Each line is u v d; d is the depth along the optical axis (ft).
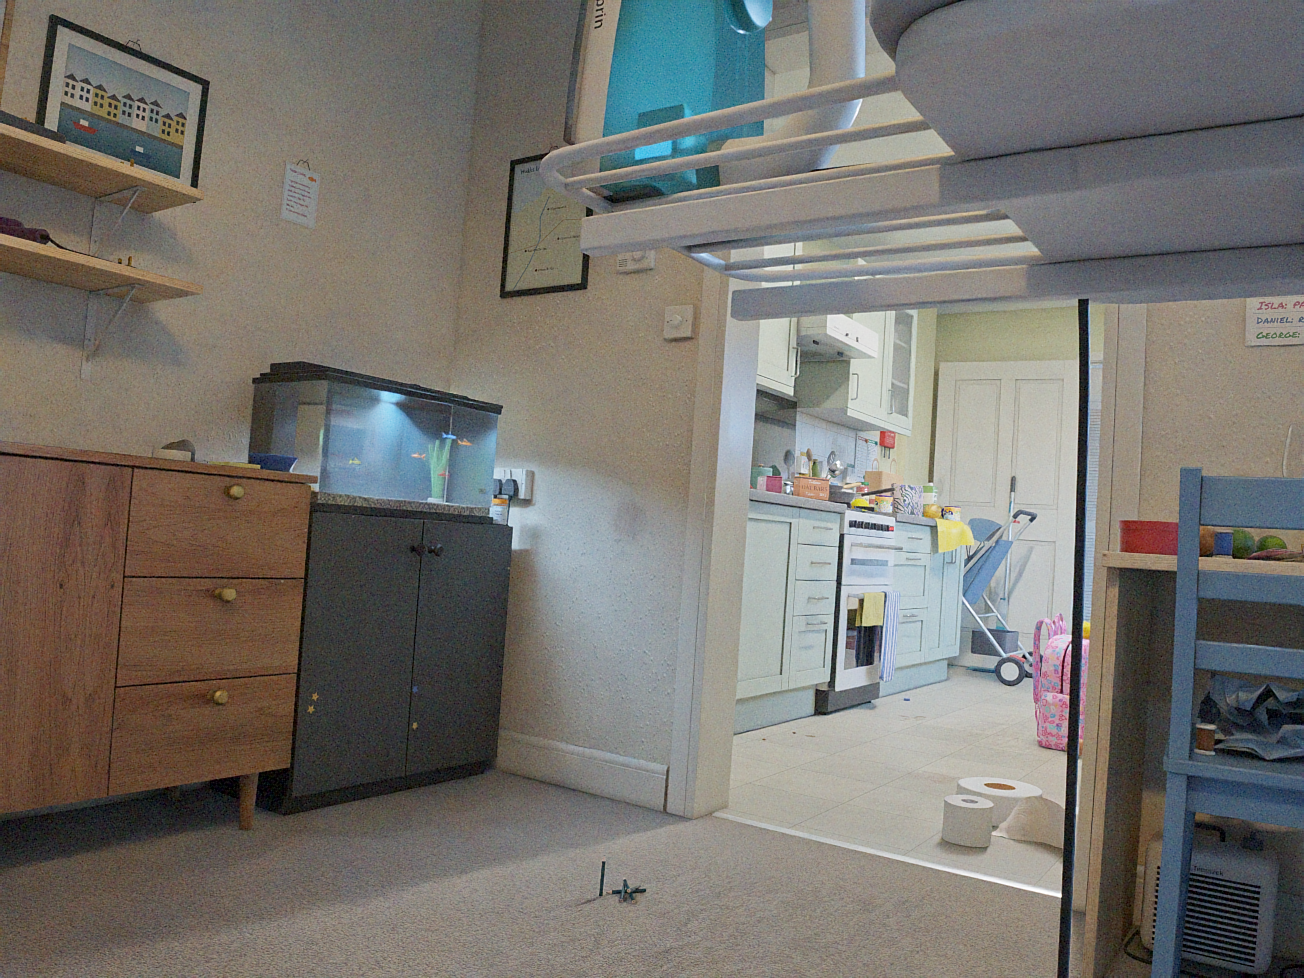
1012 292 1.714
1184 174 1.126
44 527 5.805
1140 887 6.459
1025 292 1.701
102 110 7.333
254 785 7.222
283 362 8.139
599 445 9.307
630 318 9.219
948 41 0.988
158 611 6.416
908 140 13.343
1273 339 6.290
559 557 9.473
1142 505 6.687
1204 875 5.735
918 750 12.008
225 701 6.696
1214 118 1.093
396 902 6.069
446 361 10.403
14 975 4.655
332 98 9.092
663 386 8.956
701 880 6.882
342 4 9.132
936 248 1.828
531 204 9.985
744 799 9.177
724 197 1.475
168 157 7.788
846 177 1.508
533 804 8.519
